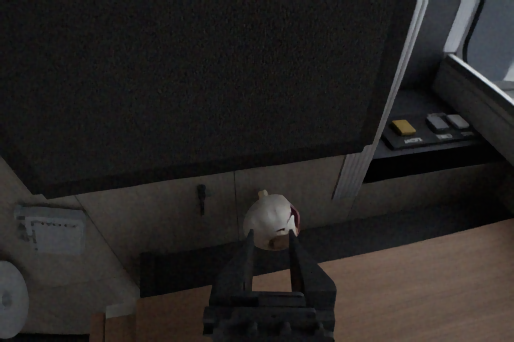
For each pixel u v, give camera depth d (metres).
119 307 0.310
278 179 0.320
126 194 0.289
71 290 0.404
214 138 0.253
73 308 0.447
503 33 1.147
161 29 0.178
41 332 0.495
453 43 0.449
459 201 0.441
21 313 0.327
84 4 0.157
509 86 0.630
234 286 0.194
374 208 0.409
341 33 0.205
